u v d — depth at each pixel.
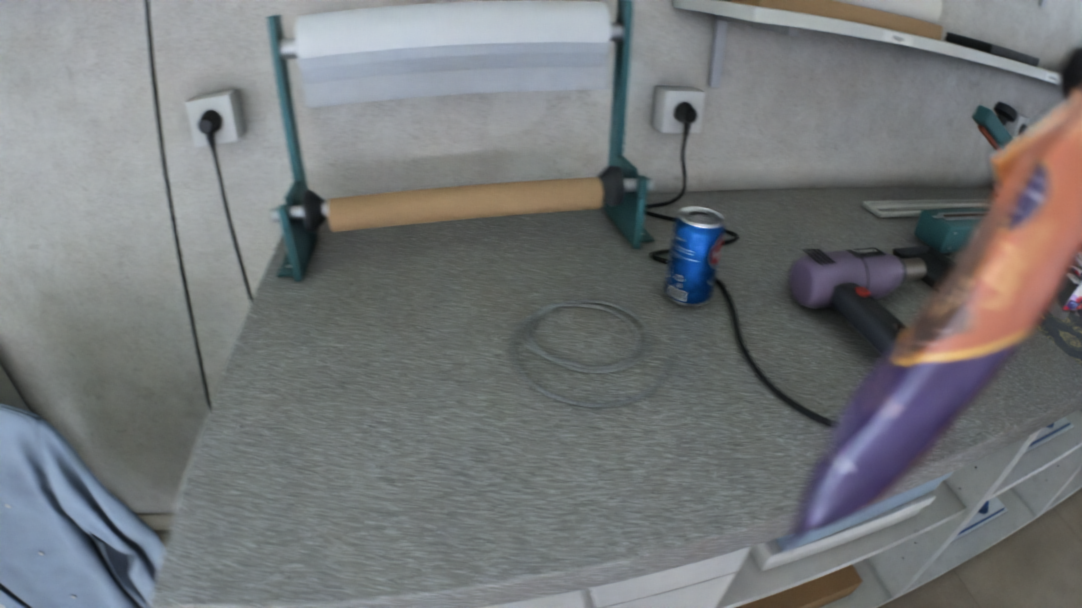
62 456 0.529
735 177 1.034
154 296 0.917
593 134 0.930
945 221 0.801
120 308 0.912
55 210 0.773
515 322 0.646
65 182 0.753
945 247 0.803
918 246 0.811
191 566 0.354
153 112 0.739
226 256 0.910
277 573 0.360
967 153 1.120
